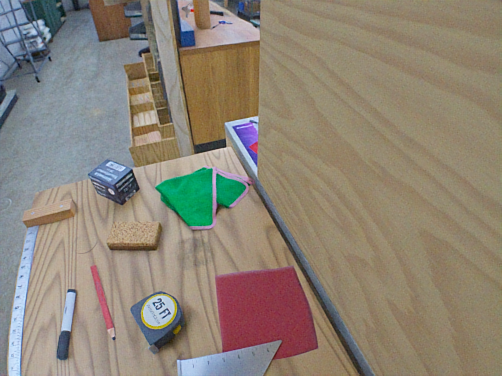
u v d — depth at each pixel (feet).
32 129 8.892
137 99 9.522
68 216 2.216
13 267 5.049
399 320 1.115
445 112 0.722
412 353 1.067
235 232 2.122
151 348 1.419
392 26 0.808
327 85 1.217
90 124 8.989
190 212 2.192
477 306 0.740
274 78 1.709
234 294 1.759
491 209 0.655
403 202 0.961
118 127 8.801
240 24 6.806
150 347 1.406
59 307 1.671
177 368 1.441
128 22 16.284
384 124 0.958
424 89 0.767
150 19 7.862
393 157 0.956
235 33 6.175
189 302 1.724
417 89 0.790
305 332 1.580
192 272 1.879
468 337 0.784
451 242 0.799
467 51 0.614
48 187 6.763
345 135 1.186
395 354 1.183
